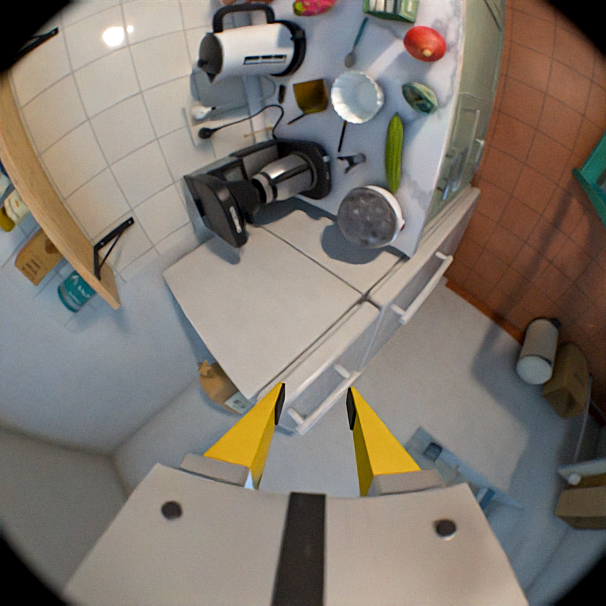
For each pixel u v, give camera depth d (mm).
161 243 651
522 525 513
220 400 641
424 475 67
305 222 760
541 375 849
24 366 365
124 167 418
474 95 361
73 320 503
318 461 961
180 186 585
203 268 670
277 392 144
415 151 383
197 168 588
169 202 590
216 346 518
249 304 580
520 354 1038
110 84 234
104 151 346
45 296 387
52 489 338
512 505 672
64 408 563
